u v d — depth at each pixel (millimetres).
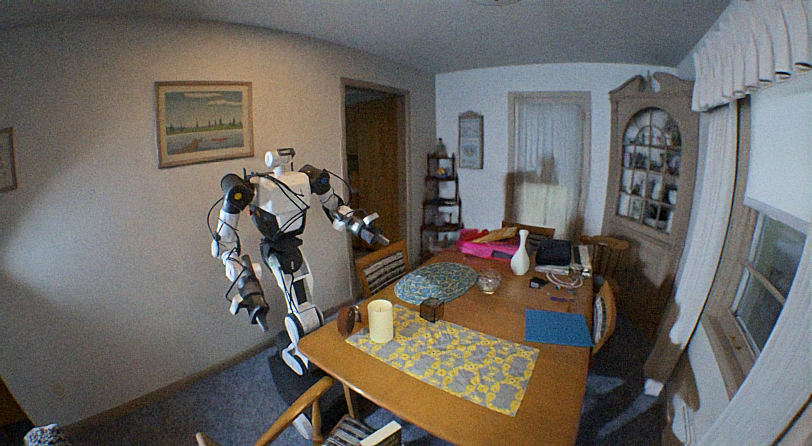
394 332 1130
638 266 1947
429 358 967
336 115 2219
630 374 1414
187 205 1407
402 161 3094
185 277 1431
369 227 1305
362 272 1632
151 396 1177
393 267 1842
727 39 504
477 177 3252
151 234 1239
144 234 1203
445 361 946
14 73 384
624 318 2055
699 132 1261
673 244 1560
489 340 1044
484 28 1757
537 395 736
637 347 1652
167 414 1136
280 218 1178
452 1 1376
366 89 2467
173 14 1027
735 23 405
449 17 1611
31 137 572
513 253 1779
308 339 1071
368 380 862
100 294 981
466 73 3017
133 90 1012
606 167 2315
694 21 828
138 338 1164
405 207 3206
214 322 1603
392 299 1397
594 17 1259
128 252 1128
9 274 496
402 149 3058
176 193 1341
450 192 3525
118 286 1077
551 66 2410
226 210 1054
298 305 1296
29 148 572
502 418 672
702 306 937
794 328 212
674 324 1119
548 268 1607
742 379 457
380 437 695
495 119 2949
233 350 1724
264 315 880
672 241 1579
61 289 777
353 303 2684
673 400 945
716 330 772
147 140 1147
